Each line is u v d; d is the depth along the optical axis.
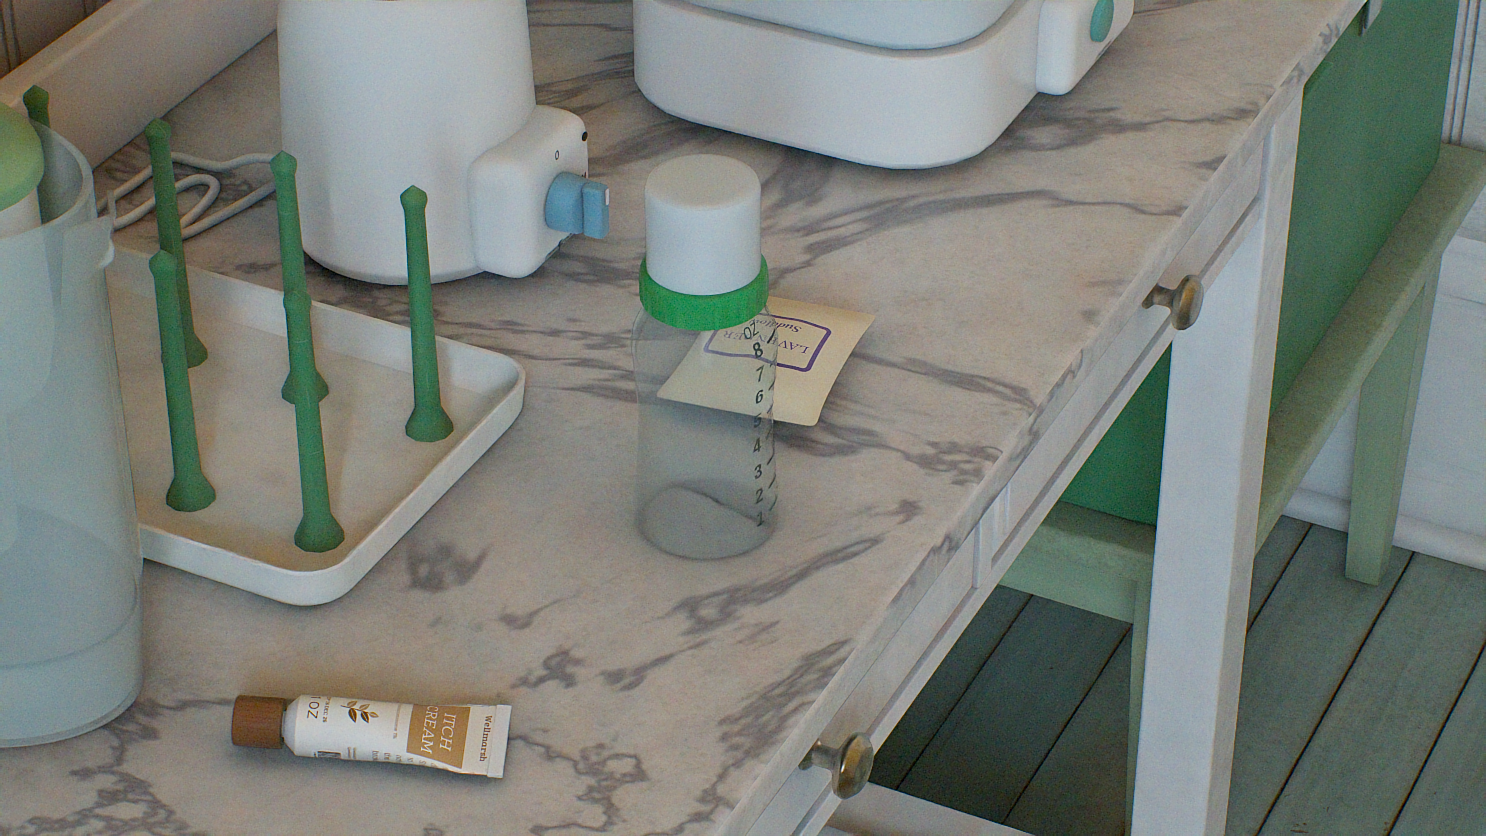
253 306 1.548
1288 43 1.781
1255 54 1.771
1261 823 2.588
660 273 1.340
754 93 1.669
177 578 1.396
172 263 1.365
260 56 1.770
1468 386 2.785
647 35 1.690
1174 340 1.960
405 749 1.287
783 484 1.451
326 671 1.345
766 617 1.374
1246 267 1.911
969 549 1.550
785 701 1.329
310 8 1.515
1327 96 2.239
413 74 1.513
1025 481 1.603
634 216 1.635
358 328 1.525
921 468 1.461
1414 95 2.482
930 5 1.609
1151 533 2.225
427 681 1.340
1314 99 2.209
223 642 1.361
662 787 1.287
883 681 1.485
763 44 1.651
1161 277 1.729
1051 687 2.724
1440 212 2.564
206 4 1.724
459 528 1.425
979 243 1.614
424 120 1.526
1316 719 2.690
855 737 1.400
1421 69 2.481
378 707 1.294
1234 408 1.966
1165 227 1.627
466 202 1.556
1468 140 2.690
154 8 1.681
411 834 1.265
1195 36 1.787
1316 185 2.276
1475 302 2.742
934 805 2.303
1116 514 2.237
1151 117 1.715
